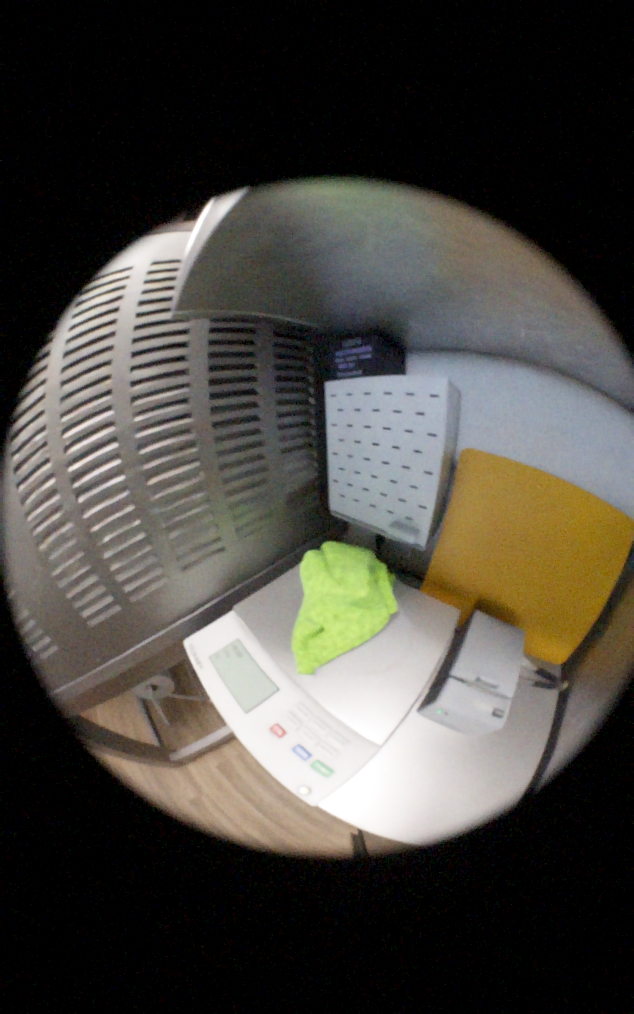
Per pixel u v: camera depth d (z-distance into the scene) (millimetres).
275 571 424
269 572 411
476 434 292
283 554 429
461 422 303
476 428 288
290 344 292
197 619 295
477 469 297
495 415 251
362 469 349
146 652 206
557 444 181
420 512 304
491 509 290
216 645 250
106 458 129
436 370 286
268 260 58
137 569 197
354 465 358
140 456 169
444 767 102
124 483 160
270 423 308
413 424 255
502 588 283
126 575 182
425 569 488
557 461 192
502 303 65
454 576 351
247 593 379
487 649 209
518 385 194
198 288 63
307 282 99
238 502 318
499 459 265
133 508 179
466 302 92
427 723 187
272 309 144
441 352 260
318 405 369
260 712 167
